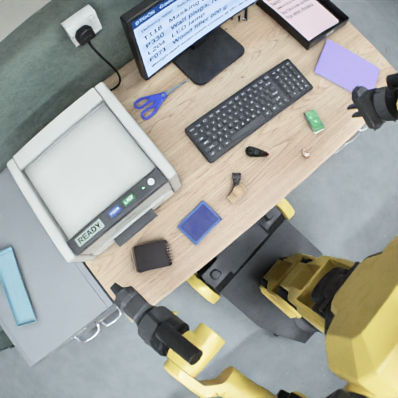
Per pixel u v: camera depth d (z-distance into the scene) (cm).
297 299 84.0
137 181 88.0
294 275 104.7
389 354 32.7
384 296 38.6
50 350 98.1
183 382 59.0
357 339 37.0
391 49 192.4
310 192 177.8
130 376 163.8
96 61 99.5
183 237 102.6
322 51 110.9
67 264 102.6
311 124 106.0
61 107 106.4
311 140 106.7
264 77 107.6
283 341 165.9
